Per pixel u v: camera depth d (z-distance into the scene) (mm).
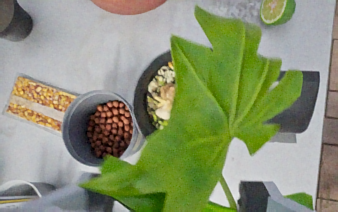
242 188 139
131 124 585
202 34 619
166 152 127
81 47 655
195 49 156
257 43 166
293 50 590
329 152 1357
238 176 581
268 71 159
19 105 651
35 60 668
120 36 644
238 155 585
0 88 673
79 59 653
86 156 549
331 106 1374
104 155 581
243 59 158
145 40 635
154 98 352
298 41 590
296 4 597
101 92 534
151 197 129
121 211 607
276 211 124
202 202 122
